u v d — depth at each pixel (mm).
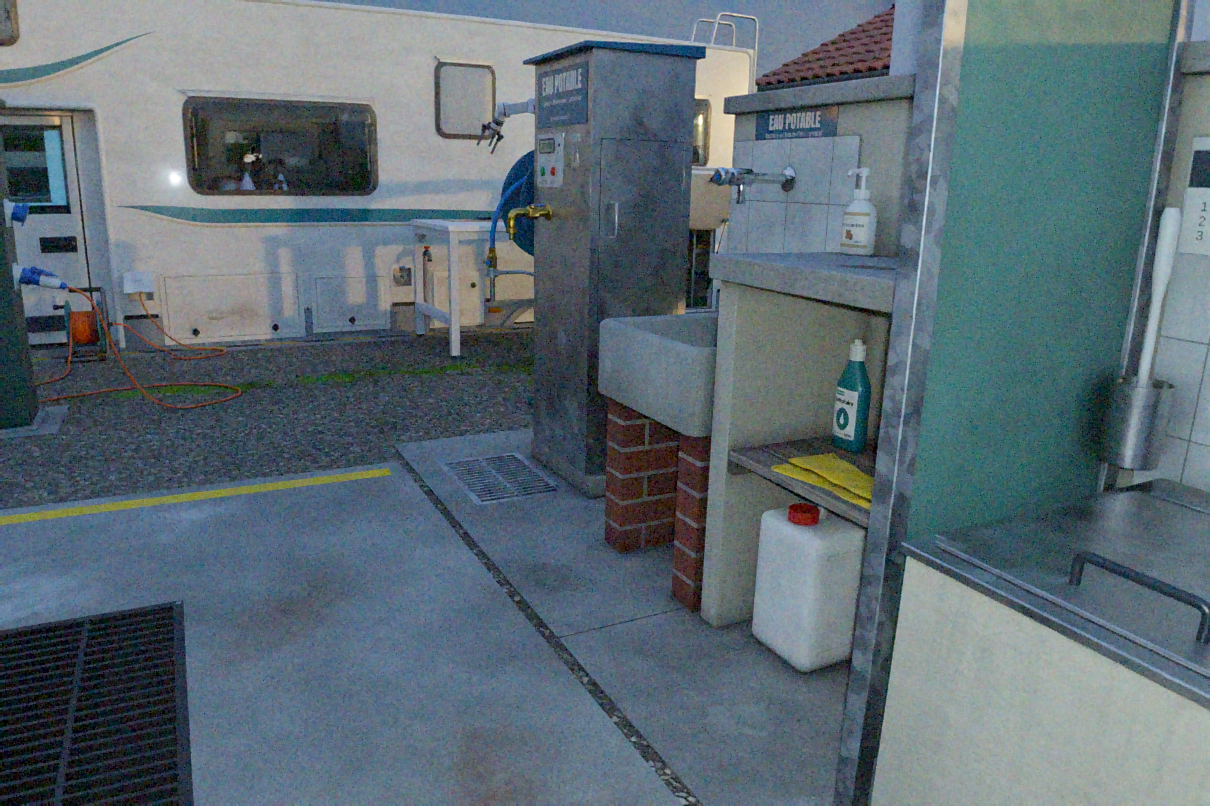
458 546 2224
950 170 1006
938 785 1002
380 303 5374
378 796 1299
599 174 2369
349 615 1852
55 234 4565
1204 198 1174
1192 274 1203
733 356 1680
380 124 5111
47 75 4265
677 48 2361
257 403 3606
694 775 1368
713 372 1753
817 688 1619
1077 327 1213
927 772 1017
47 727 1444
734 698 1583
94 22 4304
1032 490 1257
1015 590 895
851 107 1801
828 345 1789
